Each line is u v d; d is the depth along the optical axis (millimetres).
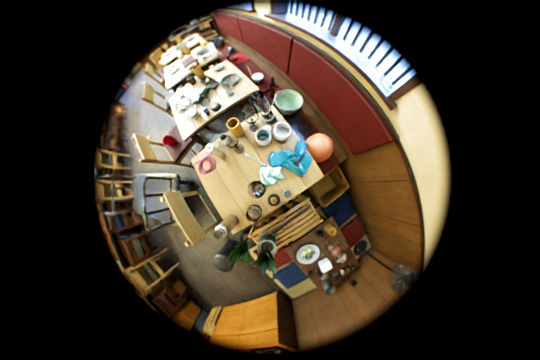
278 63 822
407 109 291
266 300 1089
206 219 1331
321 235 918
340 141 945
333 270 969
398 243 704
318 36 355
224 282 1273
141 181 1066
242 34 772
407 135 362
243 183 658
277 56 751
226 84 689
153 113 1433
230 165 664
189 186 1355
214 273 1282
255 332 620
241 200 653
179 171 1366
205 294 1248
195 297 1237
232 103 690
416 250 470
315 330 618
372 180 809
